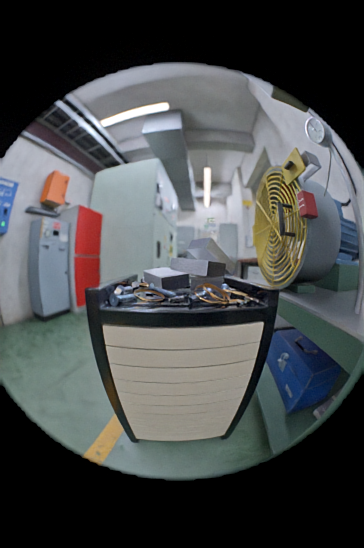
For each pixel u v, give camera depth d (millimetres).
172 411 284
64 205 1777
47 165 1175
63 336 1085
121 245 2200
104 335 263
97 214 2067
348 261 324
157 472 128
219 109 1675
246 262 1803
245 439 280
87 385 596
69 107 680
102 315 259
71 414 335
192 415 288
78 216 1662
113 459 156
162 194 2434
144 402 278
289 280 375
